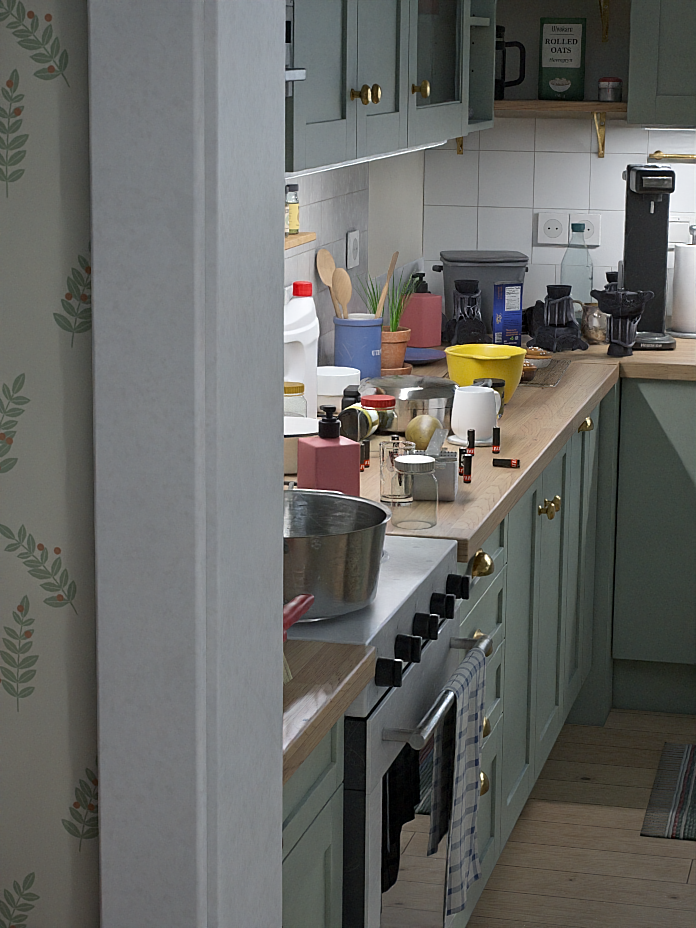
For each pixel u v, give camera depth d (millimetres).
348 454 3369
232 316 1066
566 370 4980
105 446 1057
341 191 4888
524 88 5687
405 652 2872
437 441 3670
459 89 4493
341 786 2737
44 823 1118
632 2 5253
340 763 2725
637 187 5259
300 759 2366
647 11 5249
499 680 3912
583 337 5424
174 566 1061
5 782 1119
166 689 1074
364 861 2788
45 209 1055
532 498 4212
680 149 5608
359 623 2806
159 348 1041
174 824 1087
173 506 1055
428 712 2871
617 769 4954
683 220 5632
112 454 1057
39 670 1102
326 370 4449
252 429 1112
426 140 4175
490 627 3819
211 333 1046
